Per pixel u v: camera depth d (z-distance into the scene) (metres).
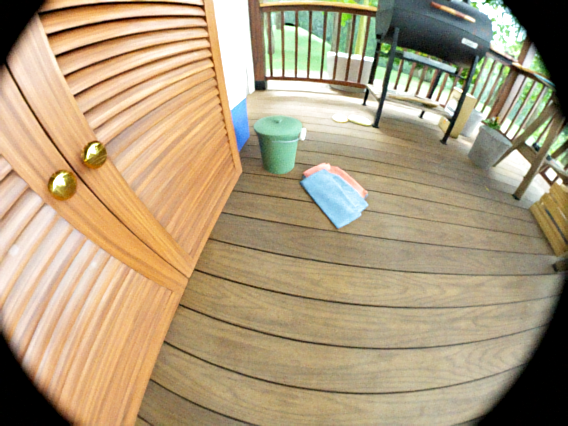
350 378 0.311
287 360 0.356
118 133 0.202
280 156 0.731
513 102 0.873
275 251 0.568
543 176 0.636
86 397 0.115
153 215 0.308
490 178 0.779
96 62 0.140
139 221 0.265
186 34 0.265
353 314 0.422
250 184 0.780
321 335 0.394
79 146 0.147
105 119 0.175
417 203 0.671
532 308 0.260
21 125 0.076
